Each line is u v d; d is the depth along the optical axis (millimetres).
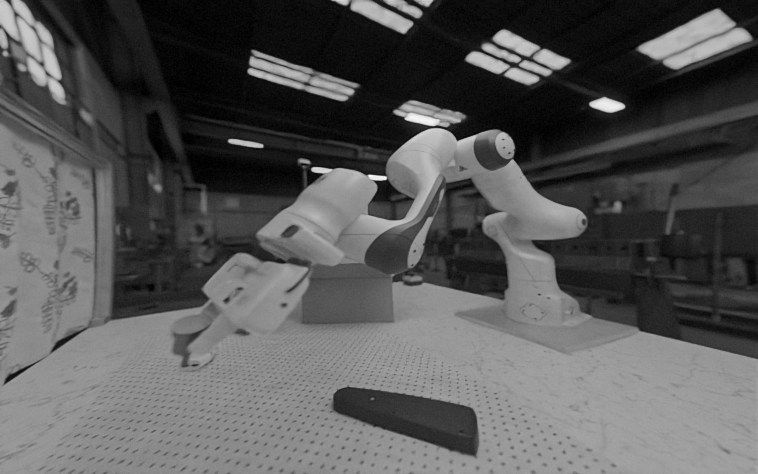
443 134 572
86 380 565
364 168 14119
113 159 5352
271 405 437
